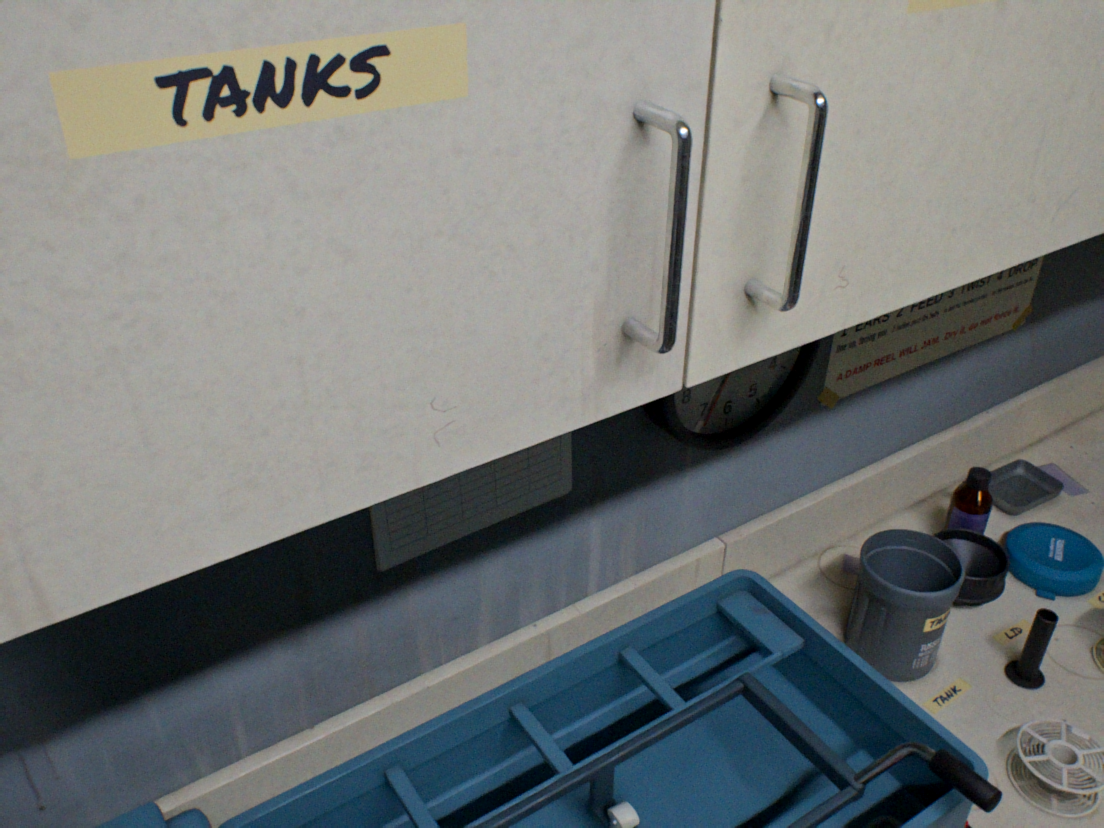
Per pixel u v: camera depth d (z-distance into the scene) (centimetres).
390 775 90.8
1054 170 67.0
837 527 135.0
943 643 121.9
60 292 35.0
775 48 48.1
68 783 85.6
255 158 36.6
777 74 48.9
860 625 116.0
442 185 41.4
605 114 44.4
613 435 103.7
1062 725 106.5
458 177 41.7
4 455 36.5
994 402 147.5
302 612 91.3
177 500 41.4
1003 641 122.1
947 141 59.0
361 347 43.0
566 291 47.9
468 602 103.4
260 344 40.2
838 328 61.7
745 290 55.1
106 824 74.5
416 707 103.6
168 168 35.0
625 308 50.7
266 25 34.6
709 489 117.7
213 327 38.7
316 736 97.7
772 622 106.9
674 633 107.8
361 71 37.2
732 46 46.6
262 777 95.7
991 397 146.3
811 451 126.2
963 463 147.0
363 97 37.7
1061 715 112.8
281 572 87.8
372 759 89.6
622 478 107.8
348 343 42.5
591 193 46.0
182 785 93.1
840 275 59.3
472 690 107.5
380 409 45.1
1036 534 134.4
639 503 111.5
